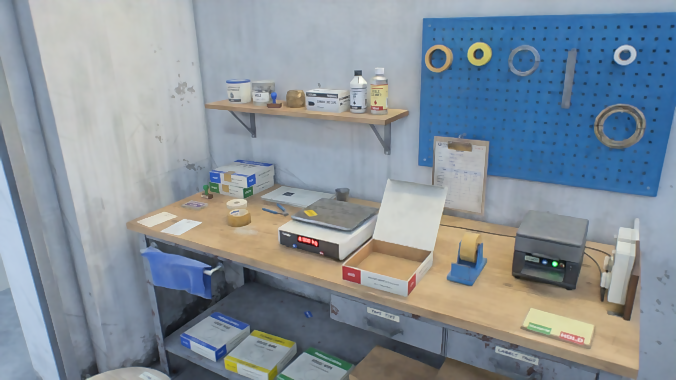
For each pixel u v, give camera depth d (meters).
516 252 1.622
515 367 1.435
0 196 1.995
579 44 1.703
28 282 2.107
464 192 2.036
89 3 1.986
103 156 2.144
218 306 2.724
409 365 1.973
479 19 1.848
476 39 1.876
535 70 1.773
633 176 1.740
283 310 2.670
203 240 1.999
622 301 1.421
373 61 2.148
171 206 2.377
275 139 2.574
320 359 2.189
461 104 1.983
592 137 1.771
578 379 1.345
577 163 1.823
